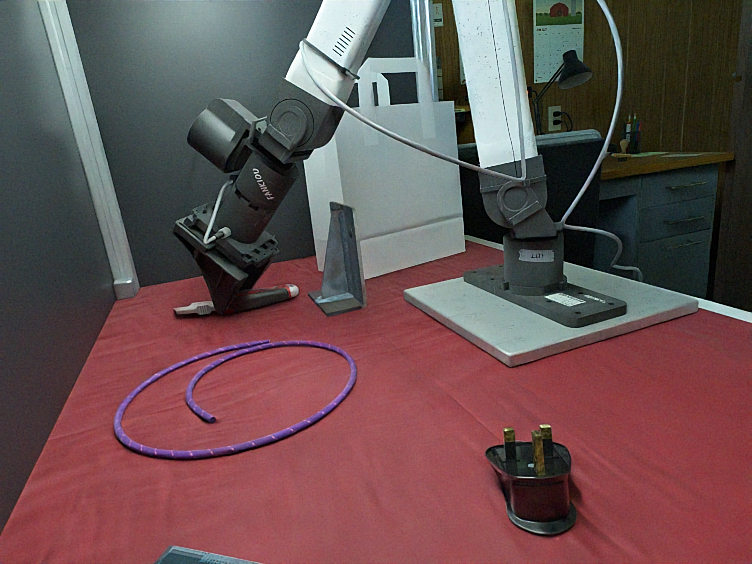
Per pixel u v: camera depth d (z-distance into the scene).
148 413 0.404
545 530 0.244
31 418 0.359
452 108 0.753
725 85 2.694
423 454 0.315
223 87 0.788
